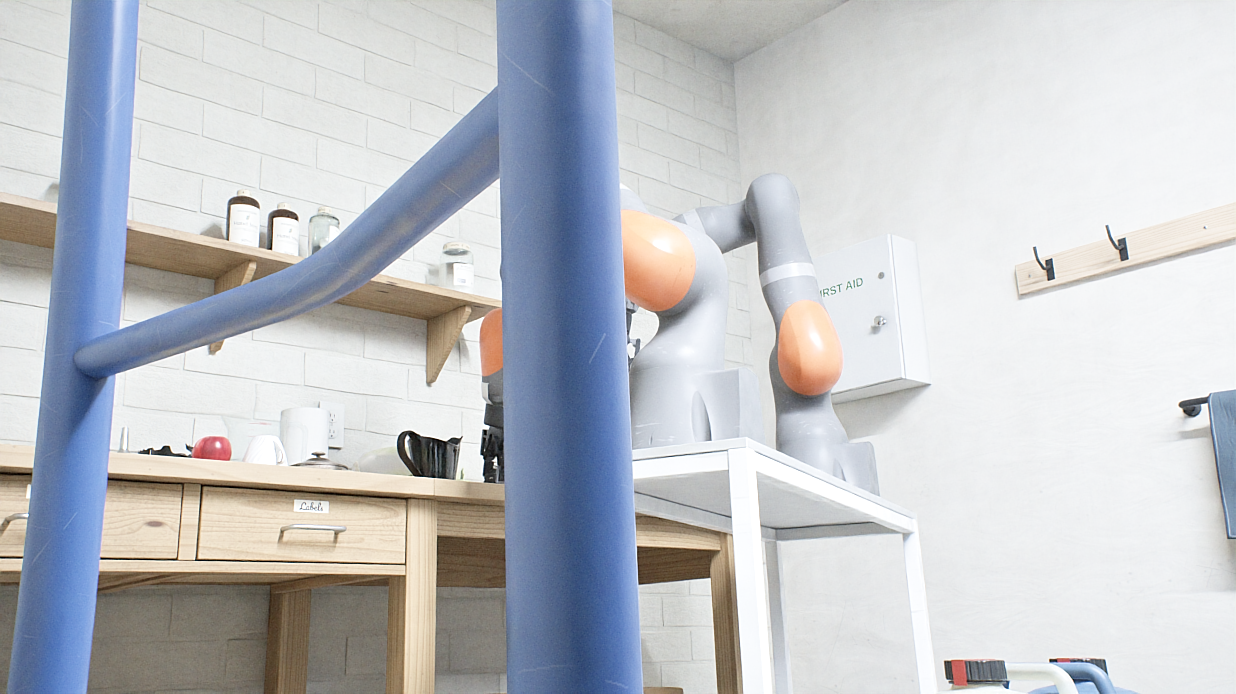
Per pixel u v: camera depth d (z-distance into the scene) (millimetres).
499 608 3162
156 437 2655
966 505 3396
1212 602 2879
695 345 1990
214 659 2633
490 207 3460
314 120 3122
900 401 3618
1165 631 2947
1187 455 2968
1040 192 3377
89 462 435
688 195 4076
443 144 274
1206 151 3055
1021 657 3208
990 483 3350
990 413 3383
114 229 461
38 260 2580
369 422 3022
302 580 2555
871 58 3924
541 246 221
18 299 2534
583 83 231
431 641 2302
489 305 3089
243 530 2103
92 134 465
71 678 416
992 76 3560
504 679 3122
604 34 238
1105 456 3118
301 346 2944
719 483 2122
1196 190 3056
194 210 2839
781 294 2793
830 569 3721
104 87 471
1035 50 3467
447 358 3232
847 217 3890
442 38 3487
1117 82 3262
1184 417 2987
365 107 3242
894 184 3767
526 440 213
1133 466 3060
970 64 3626
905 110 3782
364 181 3184
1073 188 3304
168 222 2789
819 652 3706
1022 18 3517
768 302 2828
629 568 211
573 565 205
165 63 2880
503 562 3126
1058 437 3220
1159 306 3075
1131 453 3069
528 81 231
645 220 2046
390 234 308
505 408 221
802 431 2693
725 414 1925
